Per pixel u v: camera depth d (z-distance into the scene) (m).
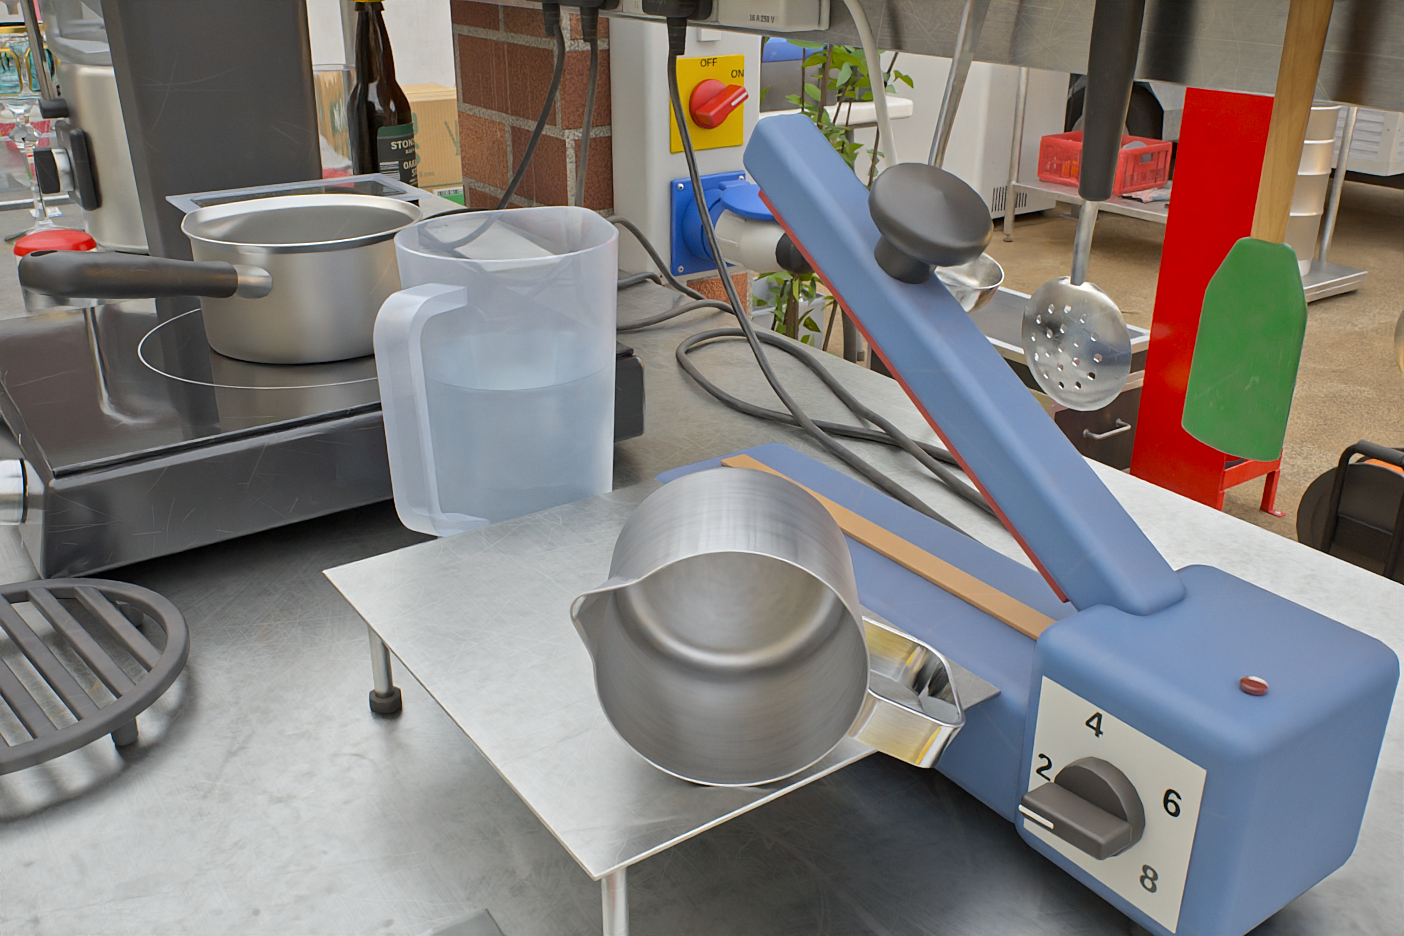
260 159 1.078
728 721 0.413
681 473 0.597
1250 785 0.359
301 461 0.655
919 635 0.466
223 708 0.527
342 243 0.708
